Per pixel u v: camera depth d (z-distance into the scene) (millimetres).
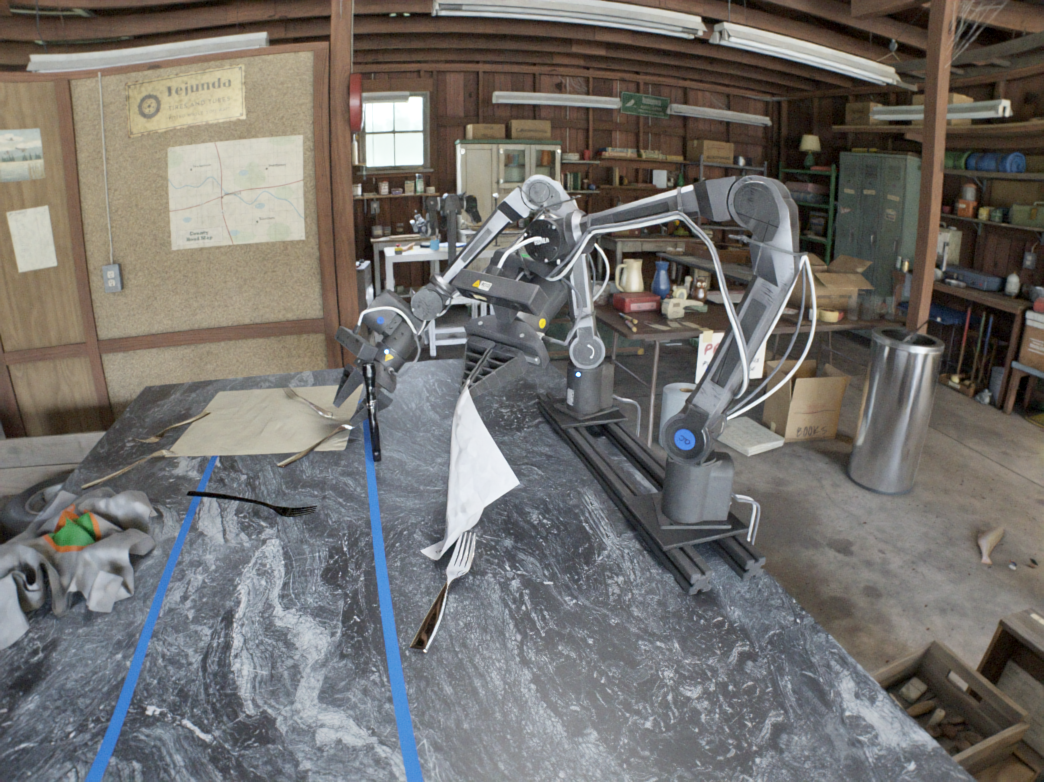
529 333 730
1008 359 3469
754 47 2548
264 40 2453
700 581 664
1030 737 1198
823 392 3101
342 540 777
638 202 674
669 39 4709
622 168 6560
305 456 1015
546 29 4455
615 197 6657
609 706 515
